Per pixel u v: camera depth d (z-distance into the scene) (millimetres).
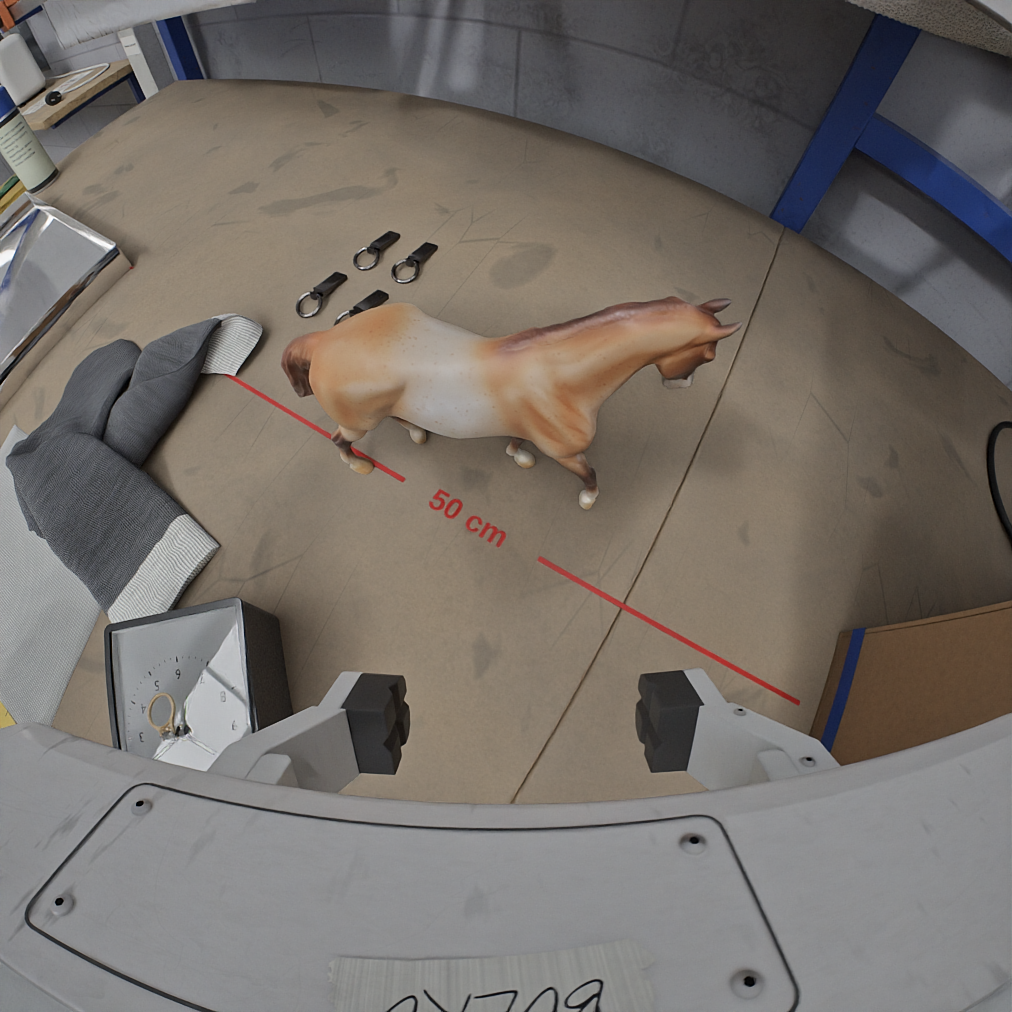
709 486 299
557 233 377
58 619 237
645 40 349
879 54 212
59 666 226
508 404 184
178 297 336
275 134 440
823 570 284
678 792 233
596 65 402
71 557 235
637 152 487
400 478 288
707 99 381
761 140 391
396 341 172
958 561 293
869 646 233
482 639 258
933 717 160
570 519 286
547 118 498
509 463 296
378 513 280
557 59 414
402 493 285
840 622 272
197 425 294
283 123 451
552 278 355
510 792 230
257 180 400
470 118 455
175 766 51
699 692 87
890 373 354
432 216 378
